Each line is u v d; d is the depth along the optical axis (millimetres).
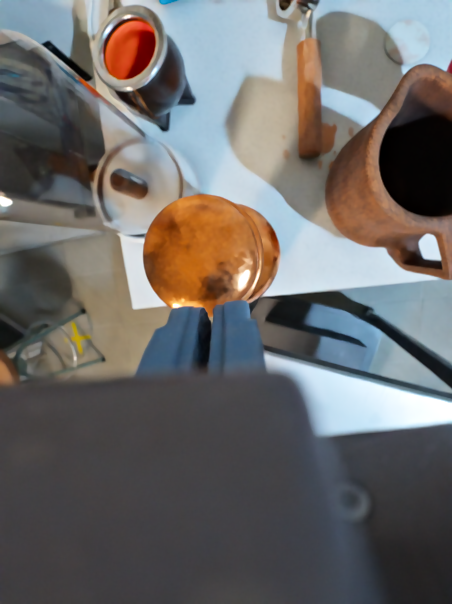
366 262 365
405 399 402
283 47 332
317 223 368
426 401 396
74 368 1387
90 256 1457
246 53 342
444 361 612
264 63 341
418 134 248
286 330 991
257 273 125
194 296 121
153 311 1444
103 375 1598
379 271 364
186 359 64
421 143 261
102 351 1565
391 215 199
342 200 260
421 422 404
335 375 417
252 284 126
